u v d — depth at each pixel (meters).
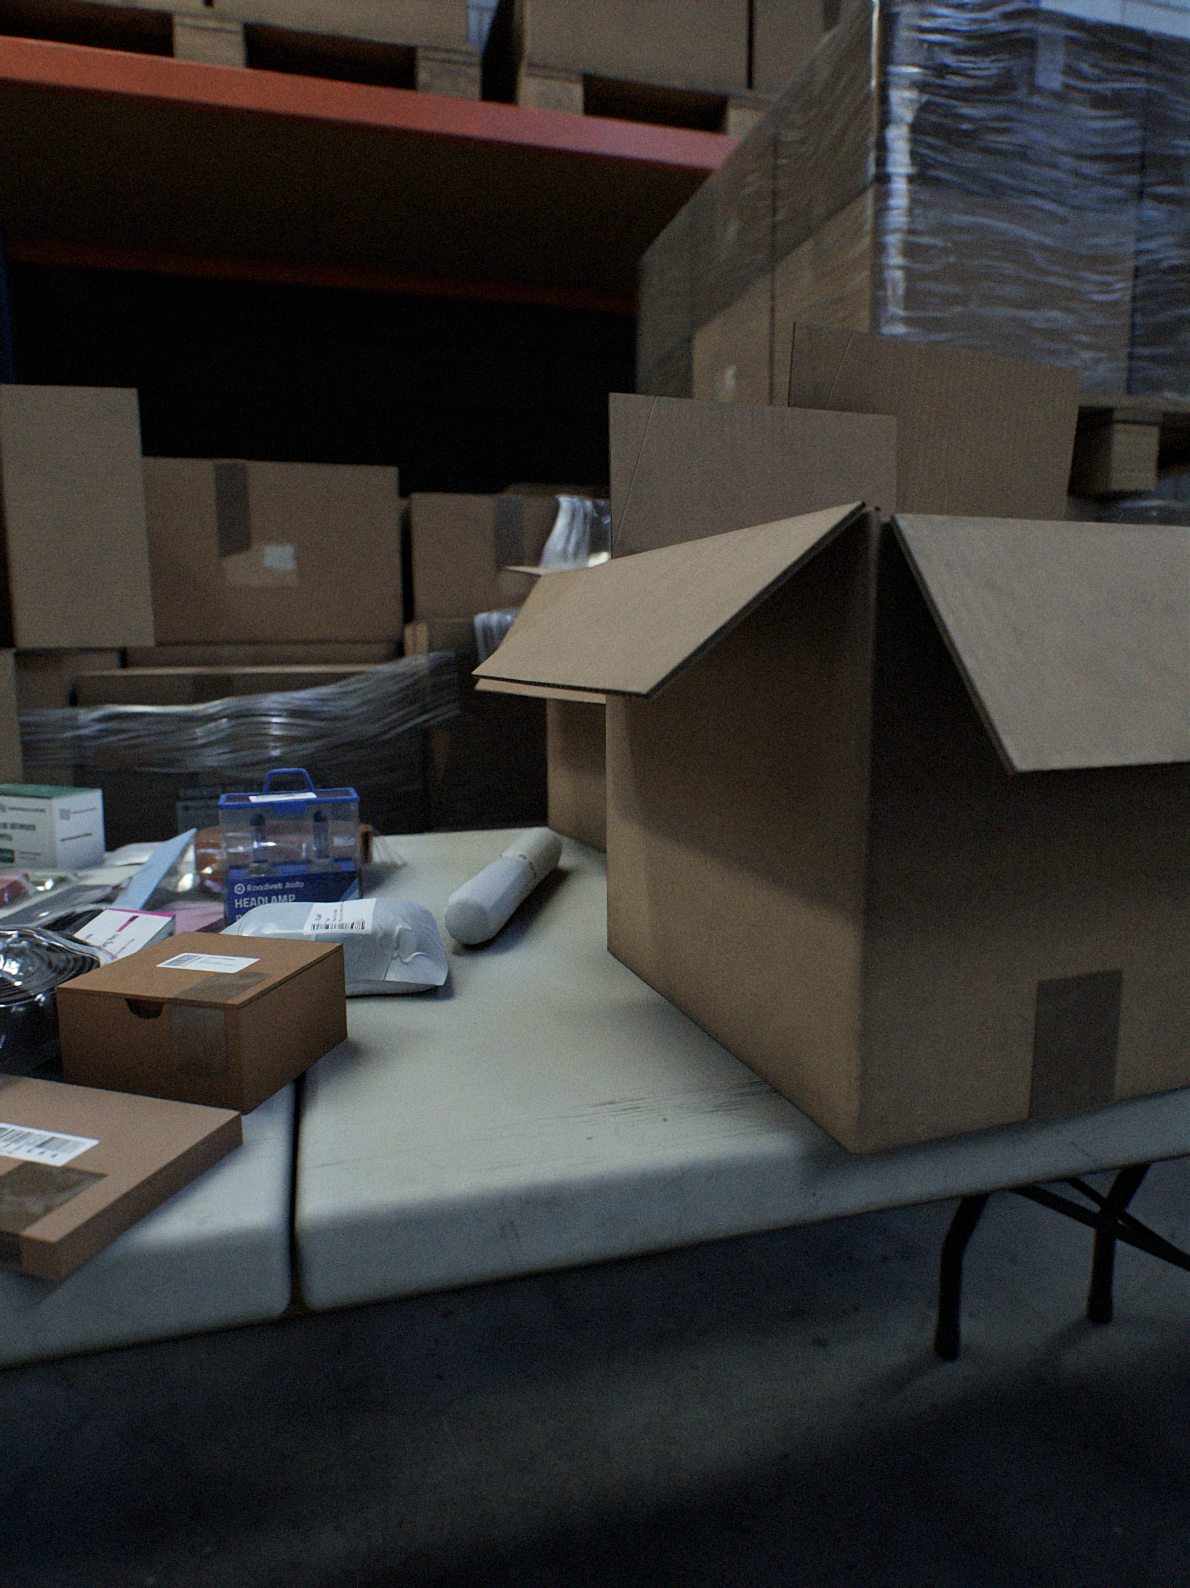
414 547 1.646
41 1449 1.182
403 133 2.273
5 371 3.043
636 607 0.473
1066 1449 1.172
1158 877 0.446
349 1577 1.017
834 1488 1.121
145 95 2.107
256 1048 0.456
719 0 2.483
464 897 0.686
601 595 0.552
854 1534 1.063
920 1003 0.410
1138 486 1.641
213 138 2.407
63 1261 0.334
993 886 0.414
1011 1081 0.432
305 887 0.714
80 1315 0.353
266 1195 0.385
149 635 1.183
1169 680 0.362
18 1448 1.183
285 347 3.418
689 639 0.372
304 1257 0.374
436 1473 1.146
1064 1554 1.036
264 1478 1.140
